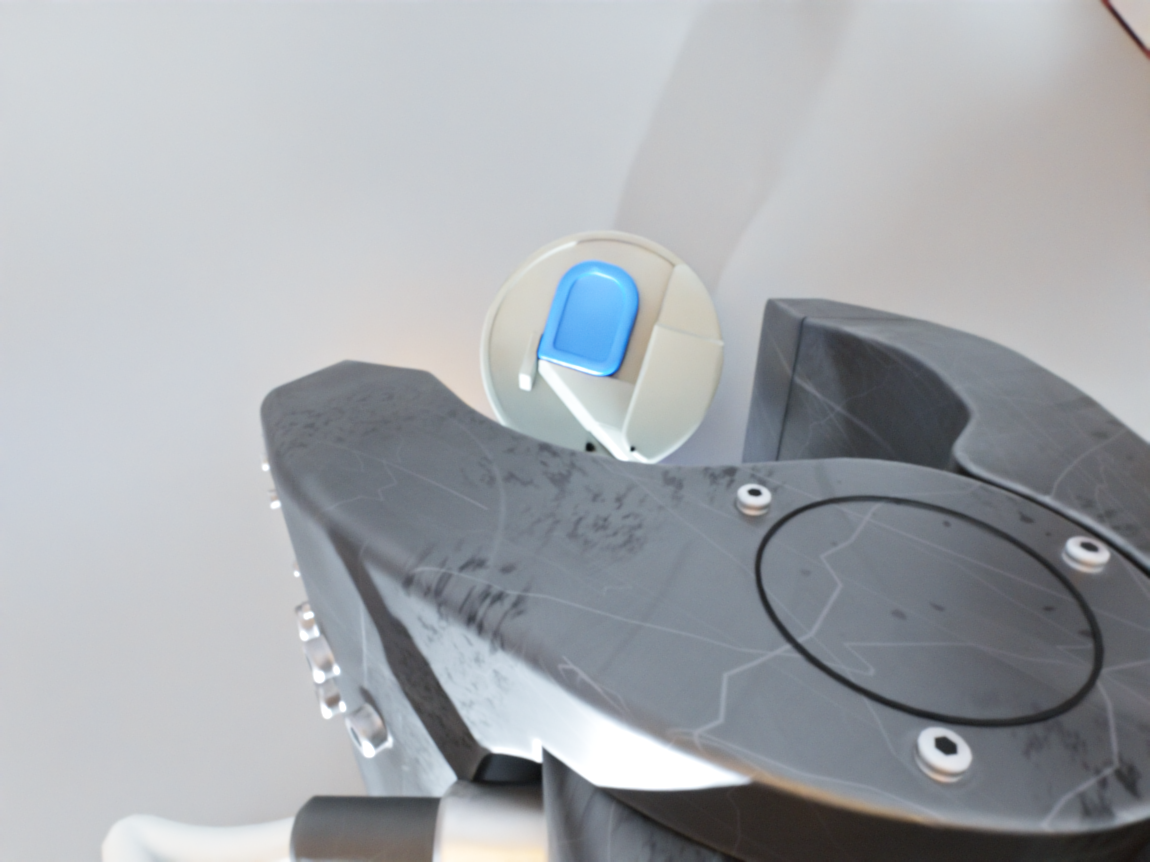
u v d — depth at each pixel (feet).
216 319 0.806
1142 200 0.726
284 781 0.828
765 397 0.491
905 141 0.741
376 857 0.232
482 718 0.218
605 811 0.188
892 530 0.222
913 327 0.380
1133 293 0.731
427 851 0.232
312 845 0.233
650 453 0.535
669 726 0.165
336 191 0.788
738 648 0.183
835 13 0.739
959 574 0.206
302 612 0.397
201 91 0.794
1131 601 0.196
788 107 0.748
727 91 0.751
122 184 0.806
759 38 0.746
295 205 0.793
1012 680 0.174
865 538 0.219
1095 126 0.726
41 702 0.846
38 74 0.807
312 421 0.315
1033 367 0.319
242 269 0.801
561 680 0.179
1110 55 0.721
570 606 0.196
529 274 0.560
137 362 0.816
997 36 0.729
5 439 0.833
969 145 0.736
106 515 0.828
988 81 0.731
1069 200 0.731
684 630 0.188
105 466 0.825
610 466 0.253
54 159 0.811
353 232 0.789
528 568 0.209
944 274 0.744
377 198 0.785
